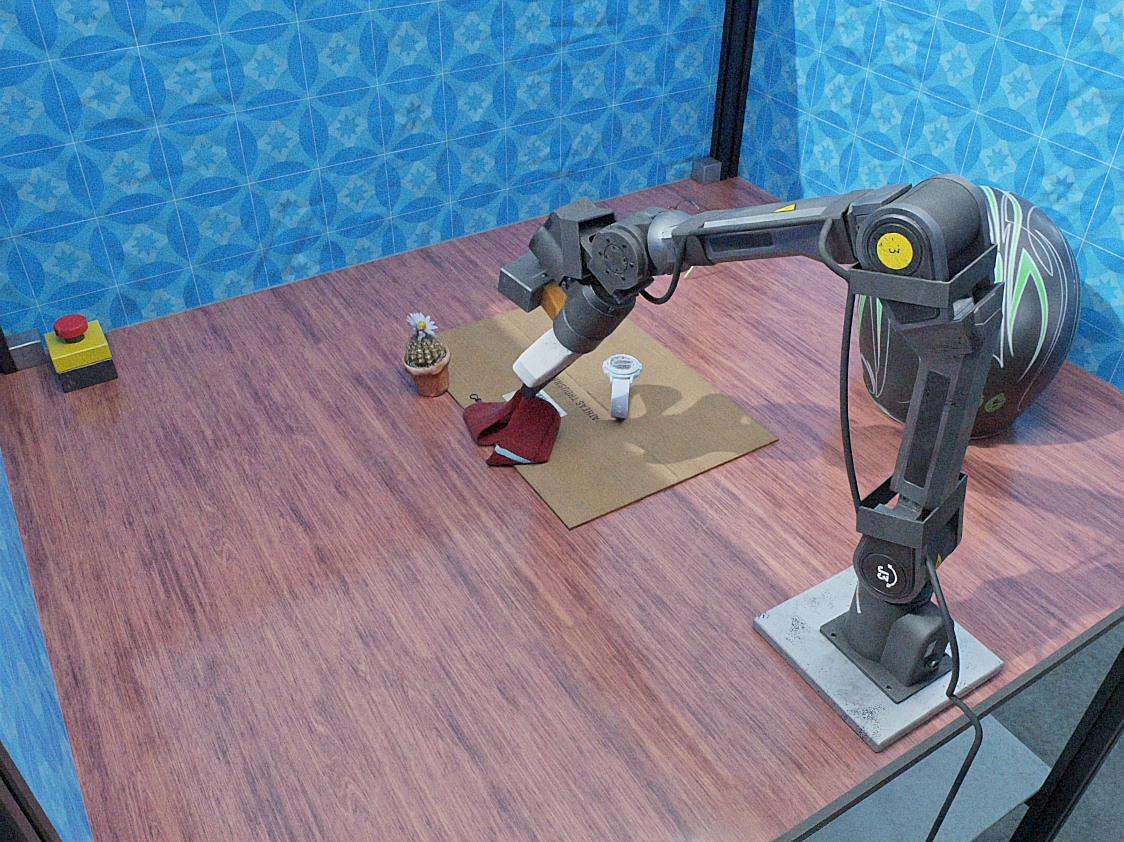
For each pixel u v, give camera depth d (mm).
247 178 1319
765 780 795
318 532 1021
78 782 781
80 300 1284
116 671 874
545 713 846
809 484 1091
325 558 991
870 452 1138
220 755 807
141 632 911
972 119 1305
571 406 1197
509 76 1451
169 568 977
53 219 1210
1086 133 1172
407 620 928
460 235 1558
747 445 1139
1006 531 1033
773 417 1190
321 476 1093
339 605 941
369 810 770
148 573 971
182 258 1330
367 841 749
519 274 979
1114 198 1167
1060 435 1168
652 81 1598
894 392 1143
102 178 1216
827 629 900
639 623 928
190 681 867
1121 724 1351
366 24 1293
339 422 1172
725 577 977
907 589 787
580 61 1503
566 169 1601
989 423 1122
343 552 999
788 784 793
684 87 1640
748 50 1620
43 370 1253
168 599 944
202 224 1319
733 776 798
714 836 756
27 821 341
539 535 1022
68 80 1135
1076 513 1057
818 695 863
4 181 1156
